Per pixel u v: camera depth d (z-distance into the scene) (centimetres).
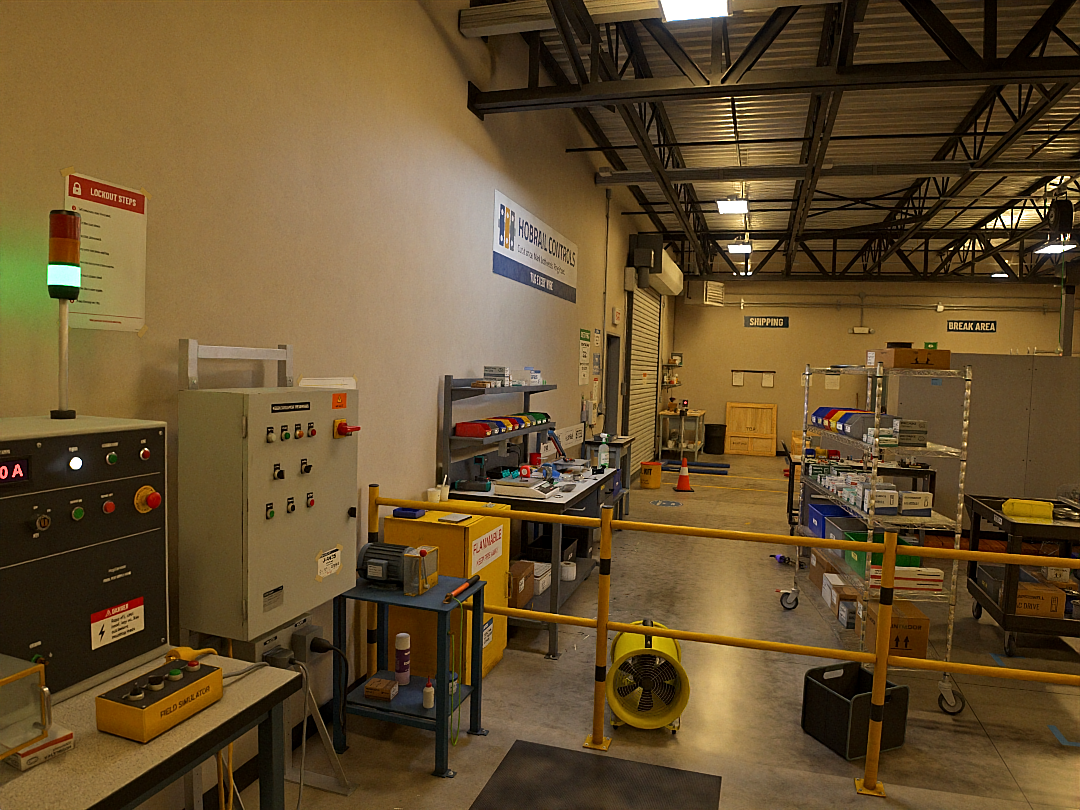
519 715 332.8
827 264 1406.1
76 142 186.5
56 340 184.6
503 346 517.4
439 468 422.3
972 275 1122.5
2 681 114.4
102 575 156.1
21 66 169.6
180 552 216.9
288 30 269.1
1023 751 303.7
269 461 217.5
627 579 559.3
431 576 301.8
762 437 1436.4
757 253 1444.6
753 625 462.9
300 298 287.0
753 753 303.3
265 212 263.6
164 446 172.4
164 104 214.6
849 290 1396.0
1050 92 445.4
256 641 233.5
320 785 267.5
